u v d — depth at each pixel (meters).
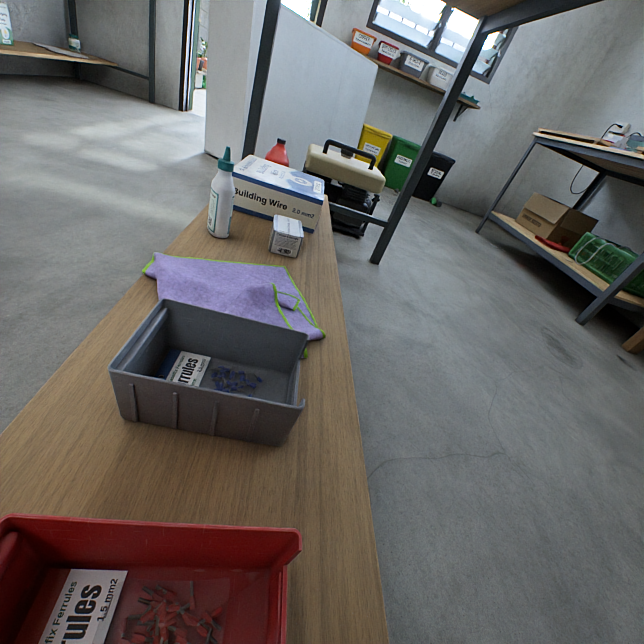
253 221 0.731
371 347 0.821
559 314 1.552
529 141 2.888
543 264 2.402
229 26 1.426
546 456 0.704
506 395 0.845
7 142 1.102
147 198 1.096
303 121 1.859
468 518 0.523
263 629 0.197
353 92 2.063
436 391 0.763
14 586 0.165
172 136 1.884
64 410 0.268
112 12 2.236
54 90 1.904
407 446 0.603
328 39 1.696
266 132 1.697
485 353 0.991
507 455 0.668
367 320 0.920
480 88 2.620
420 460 0.587
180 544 0.185
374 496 0.502
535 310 1.479
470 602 0.423
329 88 1.884
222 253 0.568
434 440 0.637
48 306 0.590
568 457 0.725
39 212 0.822
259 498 0.264
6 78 1.793
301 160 2.011
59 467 0.234
